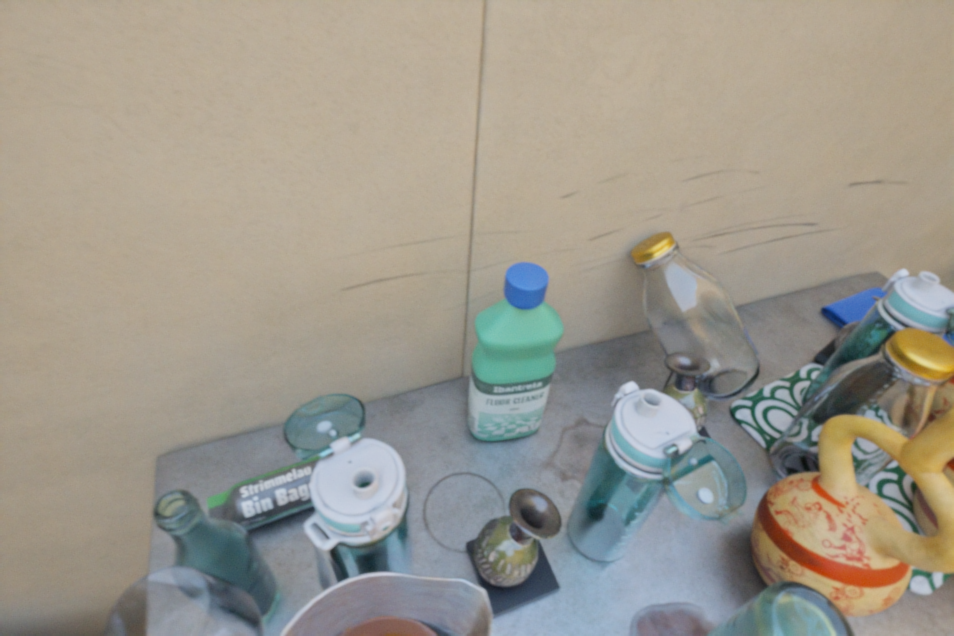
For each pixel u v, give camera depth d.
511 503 0.472
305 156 0.445
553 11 0.438
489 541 0.489
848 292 0.928
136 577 0.795
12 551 0.652
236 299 0.519
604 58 0.486
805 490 0.500
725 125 0.601
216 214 0.452
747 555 0.570
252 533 0.553
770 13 0.519
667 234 0.646
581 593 0.530
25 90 0.346
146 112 0.380
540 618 0.511
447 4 0.405
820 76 0.603
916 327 0.566
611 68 0.496
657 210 0.658
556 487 0.614
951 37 0.638
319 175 0.462
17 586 0.704
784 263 0.863
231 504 0.530
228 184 0.438
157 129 0.390
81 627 0.836
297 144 0.436
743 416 0.704
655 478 0.427
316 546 0.383
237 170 0.433
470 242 0.587
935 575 0.562
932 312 0.550
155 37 0.352
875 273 0.976
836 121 0.667
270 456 0.620
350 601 0.407
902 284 0.580
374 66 0.416
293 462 0.616
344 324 0.595
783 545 0.489
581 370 0.752
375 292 0.579
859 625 0.525
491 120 0.487
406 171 0.491
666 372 0.759
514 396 0.589
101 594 0.792
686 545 0.574
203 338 0.536
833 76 0.610
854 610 0.464
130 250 0.446
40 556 0.679
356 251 0.532
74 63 0.346
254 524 0.535
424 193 0.514
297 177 0.456
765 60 0.557
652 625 0.512
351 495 0.363
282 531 0.557
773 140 0.648
